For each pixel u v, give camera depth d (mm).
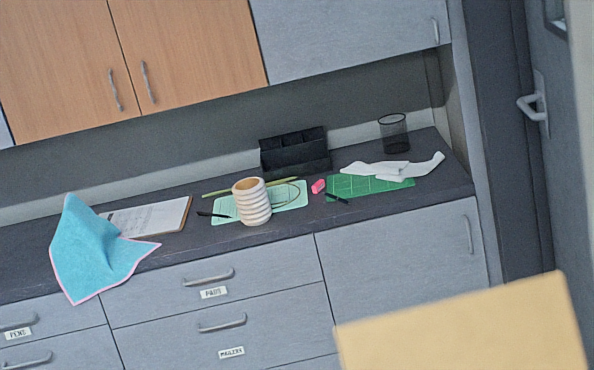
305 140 2665
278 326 2409
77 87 2121
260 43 2111
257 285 2356
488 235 2368
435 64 2672
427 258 2359
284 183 2550
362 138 2726
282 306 2386
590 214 1052
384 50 2136
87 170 2707
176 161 2715
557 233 2218
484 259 2372
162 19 2072
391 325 929
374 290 2386
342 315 2409
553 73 1941
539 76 2032
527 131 2157
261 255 2323
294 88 2651
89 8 2052
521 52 2080
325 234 2312
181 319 2380
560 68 1883
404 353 929
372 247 2336
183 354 2422
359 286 2378
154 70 2117
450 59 2461
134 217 2572
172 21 2076
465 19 2093
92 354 2404
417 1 2096
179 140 2690
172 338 2401
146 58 2105
